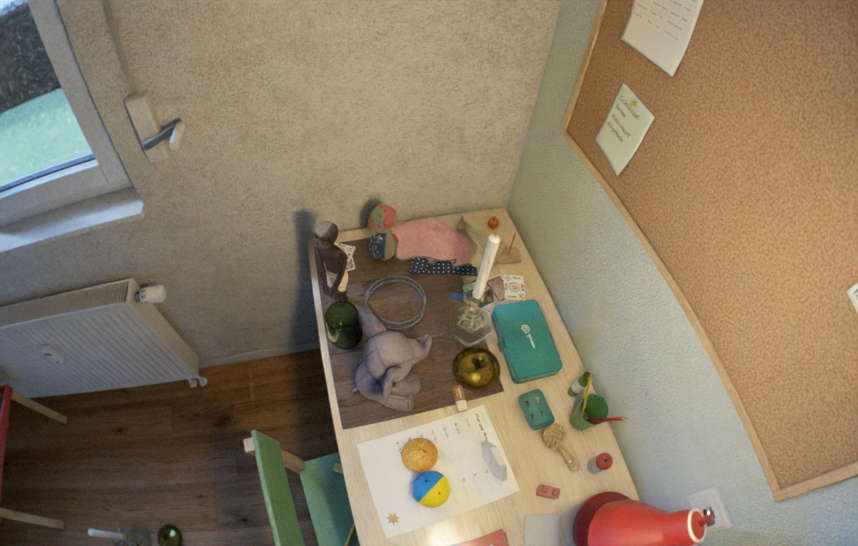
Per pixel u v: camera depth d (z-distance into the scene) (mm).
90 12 487
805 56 302
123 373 1237
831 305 334
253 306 1347
